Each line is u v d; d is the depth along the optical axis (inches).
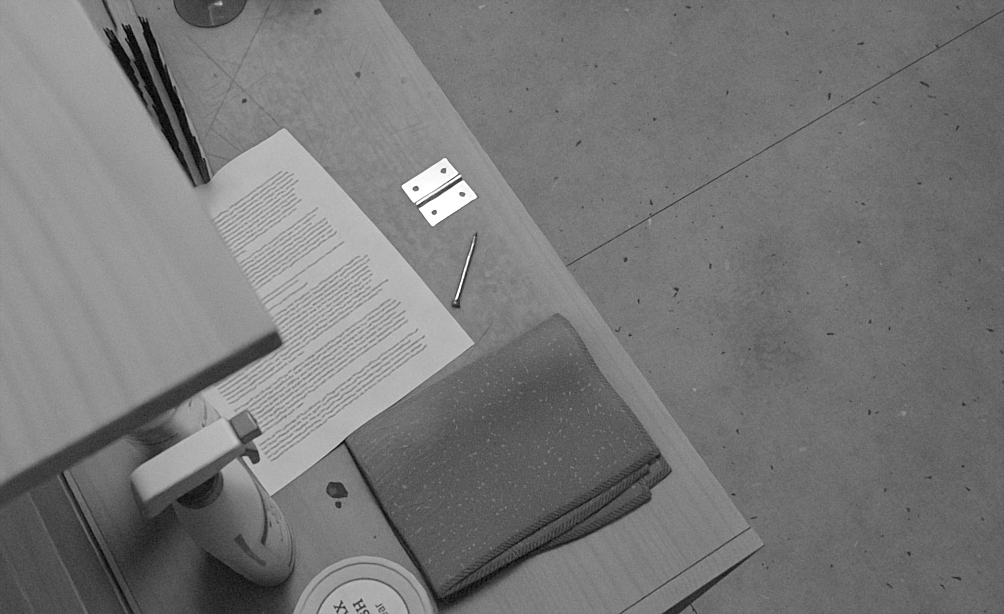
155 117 42.41
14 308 15.14
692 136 83.29
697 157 82.68
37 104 16.23
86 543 36.31
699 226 80.73
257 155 42.37
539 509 37.47
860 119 83.86
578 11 87.06
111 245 15.47
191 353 14.94
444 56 85.58
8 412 14.64
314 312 40.35
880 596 71.78
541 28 86.50
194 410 34.53
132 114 16.19
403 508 37.57
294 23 44.65
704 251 80.05
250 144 42.75
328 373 39.55
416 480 37.76
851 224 80.86
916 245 80.31
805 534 73.10
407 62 44.07
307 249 41.21
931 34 86.46
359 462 37.98
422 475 37.80
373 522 37.77
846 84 84.90
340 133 42.95
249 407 39.08
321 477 38.28
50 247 15.46
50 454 14.47
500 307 40.50
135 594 36.92
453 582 36.34
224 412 38.62
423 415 38.23
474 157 42.63
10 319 15.09
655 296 78.82
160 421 32.67
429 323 40.23
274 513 34.61
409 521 37.44
